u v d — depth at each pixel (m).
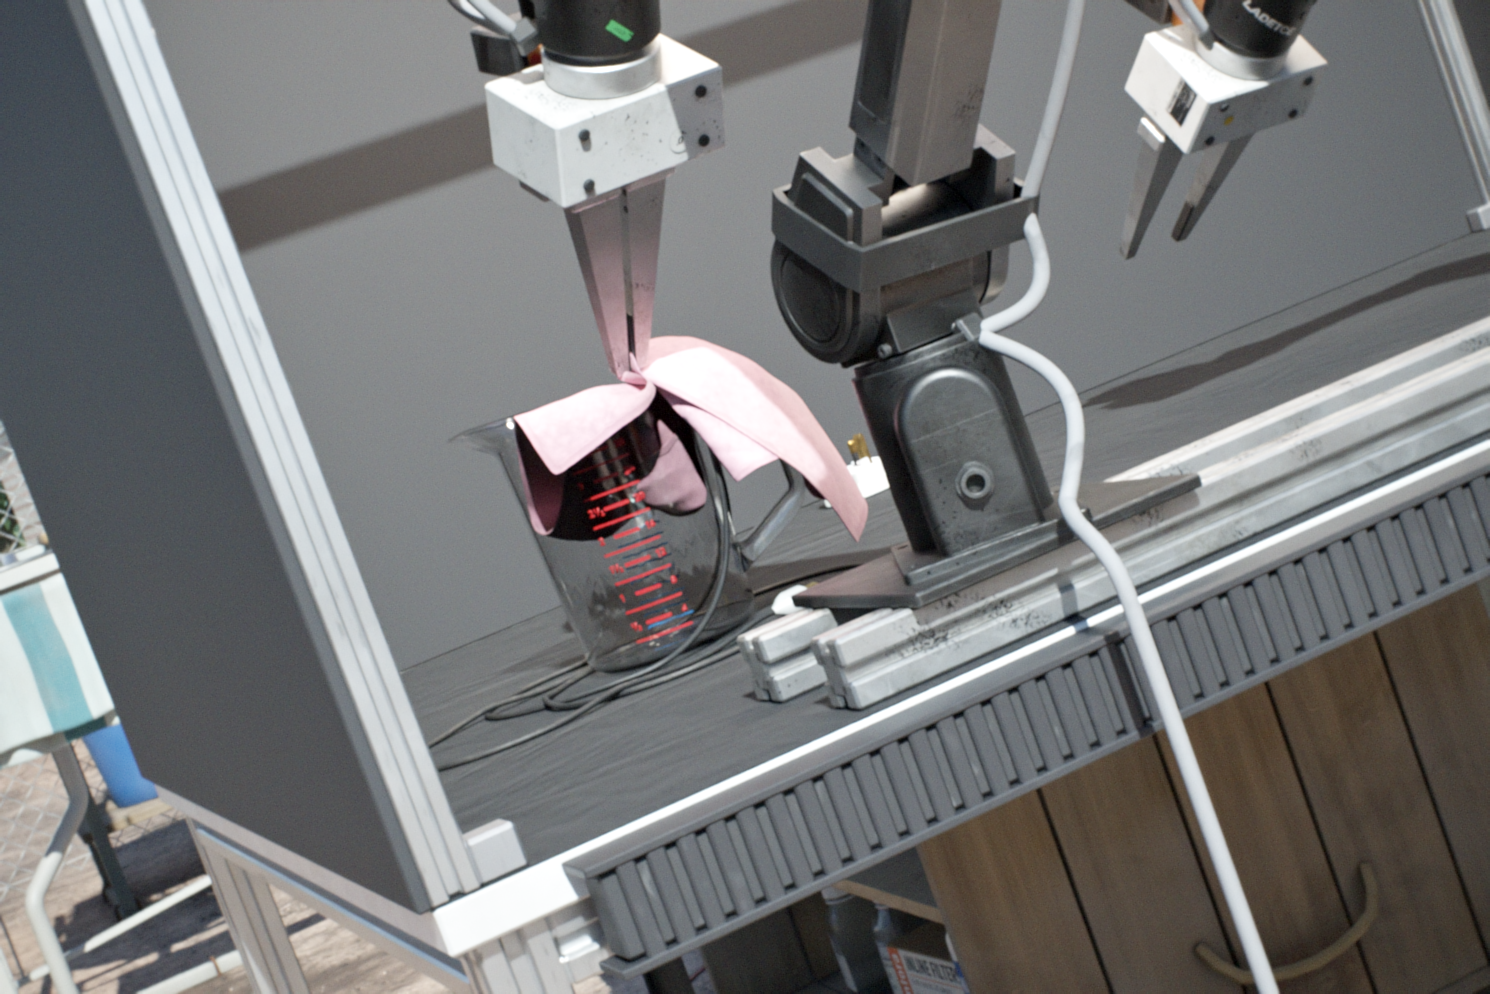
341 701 0.928
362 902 1.079
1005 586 1.036
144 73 0.918
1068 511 1.005
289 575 0.924
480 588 1.775
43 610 4.156
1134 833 2.236
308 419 1.738
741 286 1.852
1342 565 1.043
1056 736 0.998
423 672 1.703
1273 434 1.183
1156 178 1.575
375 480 1.752
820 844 0.958
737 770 0.987
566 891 0.954
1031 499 1.041
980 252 1.064
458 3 1.223
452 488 1.771
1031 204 1.066
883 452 1.083
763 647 1.091
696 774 1.009
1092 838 2.223
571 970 0.964
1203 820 0.976
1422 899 2.326
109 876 5.610
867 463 1.776
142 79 0.918
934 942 2.707
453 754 1.294
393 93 1.769
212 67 1.726
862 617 1.042
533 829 1.019
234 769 1.249
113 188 0.956
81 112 0.959
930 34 0.981
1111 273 1.958
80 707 4.166
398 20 1.772
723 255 1.848
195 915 5.448
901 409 1.039
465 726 1.378
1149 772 2.243
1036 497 1.043
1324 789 2.298
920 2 0.972
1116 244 1.960
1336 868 2.299
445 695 1.540
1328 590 1.040
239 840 1.384
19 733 4.147
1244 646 1.028
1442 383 1.114
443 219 1.777
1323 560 1.043
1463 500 1.065
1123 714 1.005
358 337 1.753
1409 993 2.319
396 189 1.766
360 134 1.759
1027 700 0.991
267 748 1.123
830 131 1.882
